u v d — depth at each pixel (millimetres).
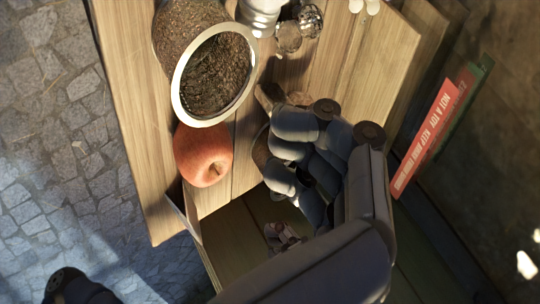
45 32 895
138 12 237
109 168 1388
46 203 1257
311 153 165
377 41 423
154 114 306
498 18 428
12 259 1292
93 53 1042
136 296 2209
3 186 1073
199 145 304
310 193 173
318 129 130
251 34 239
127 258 1871
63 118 1103
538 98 405
